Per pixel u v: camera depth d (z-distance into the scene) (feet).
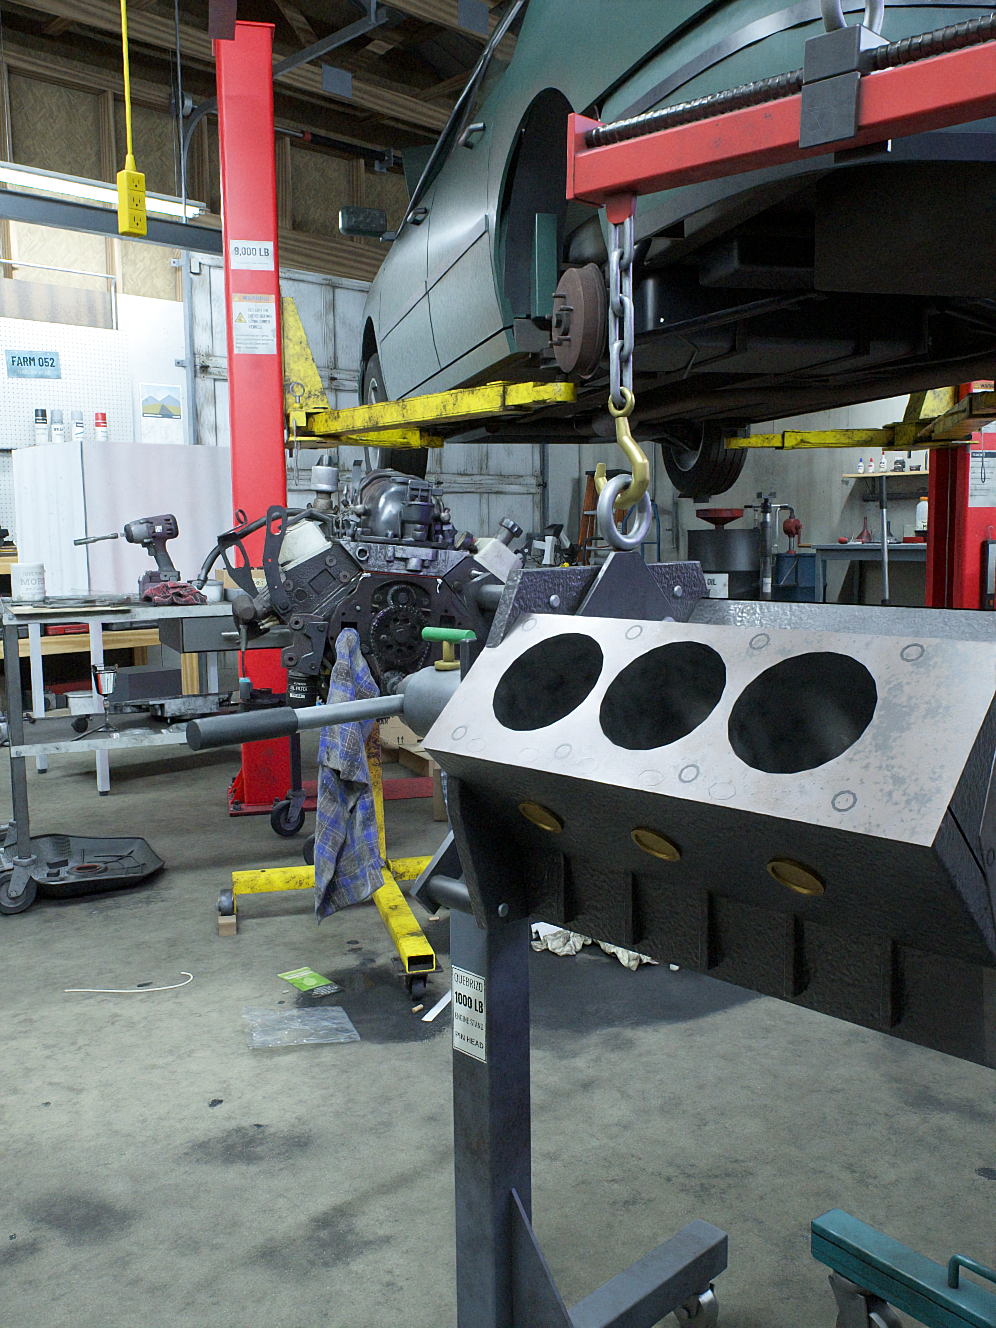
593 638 2.867
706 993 8.482
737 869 2.509
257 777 14.193
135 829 13.354
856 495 26.005
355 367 26.284
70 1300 5.187
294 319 13.988
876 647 2.350
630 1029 7.894
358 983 8.747
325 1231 5.671
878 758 2.165
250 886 10.099
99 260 22.477
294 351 14.027
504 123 9.507
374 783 10.383
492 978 3.807
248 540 13.875
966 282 8.161
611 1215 5.771
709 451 18.138
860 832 2.078
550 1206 5.855
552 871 3.101
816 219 8.248
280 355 13.765
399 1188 6.032
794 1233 5.606
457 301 11.458
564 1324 3.805
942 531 17.168
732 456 18.200
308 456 25.567
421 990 8.343
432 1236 5.620
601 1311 4.462
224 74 13.275
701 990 8.537
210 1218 5.791
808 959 2.558
